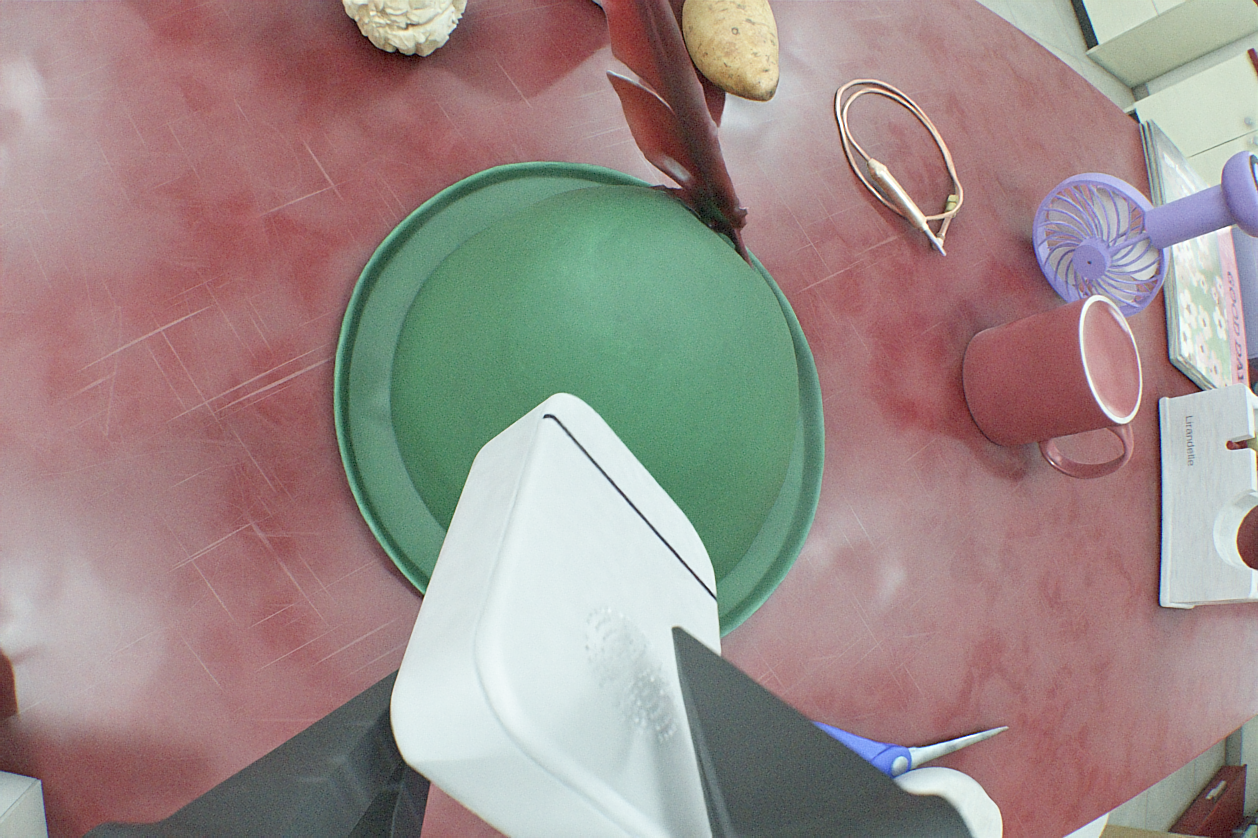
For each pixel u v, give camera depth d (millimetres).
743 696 103
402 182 352
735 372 266
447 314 287
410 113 358
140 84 298
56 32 278
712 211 296
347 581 317
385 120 351
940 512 469
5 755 235
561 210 261
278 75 330
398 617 324
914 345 479
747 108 450
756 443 294
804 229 453
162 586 282
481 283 270
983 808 394
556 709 102
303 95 335
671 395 253
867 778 79
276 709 295
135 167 295
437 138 362
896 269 483
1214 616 649
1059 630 513
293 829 82
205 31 315
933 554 462
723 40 397
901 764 413
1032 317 460
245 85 322
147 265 295
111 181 289
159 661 276
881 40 522
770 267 437
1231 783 2331
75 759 251
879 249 478
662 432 260
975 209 533
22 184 268
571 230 248
